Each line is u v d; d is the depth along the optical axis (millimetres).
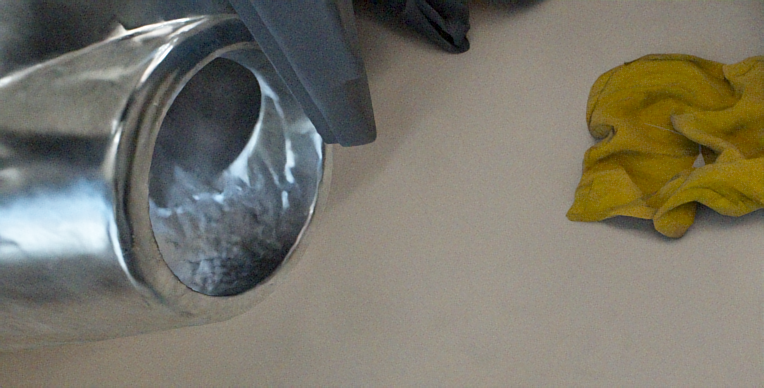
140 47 140
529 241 332
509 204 339
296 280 336
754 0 361
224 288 186
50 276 150
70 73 140
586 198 328
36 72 142
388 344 322
